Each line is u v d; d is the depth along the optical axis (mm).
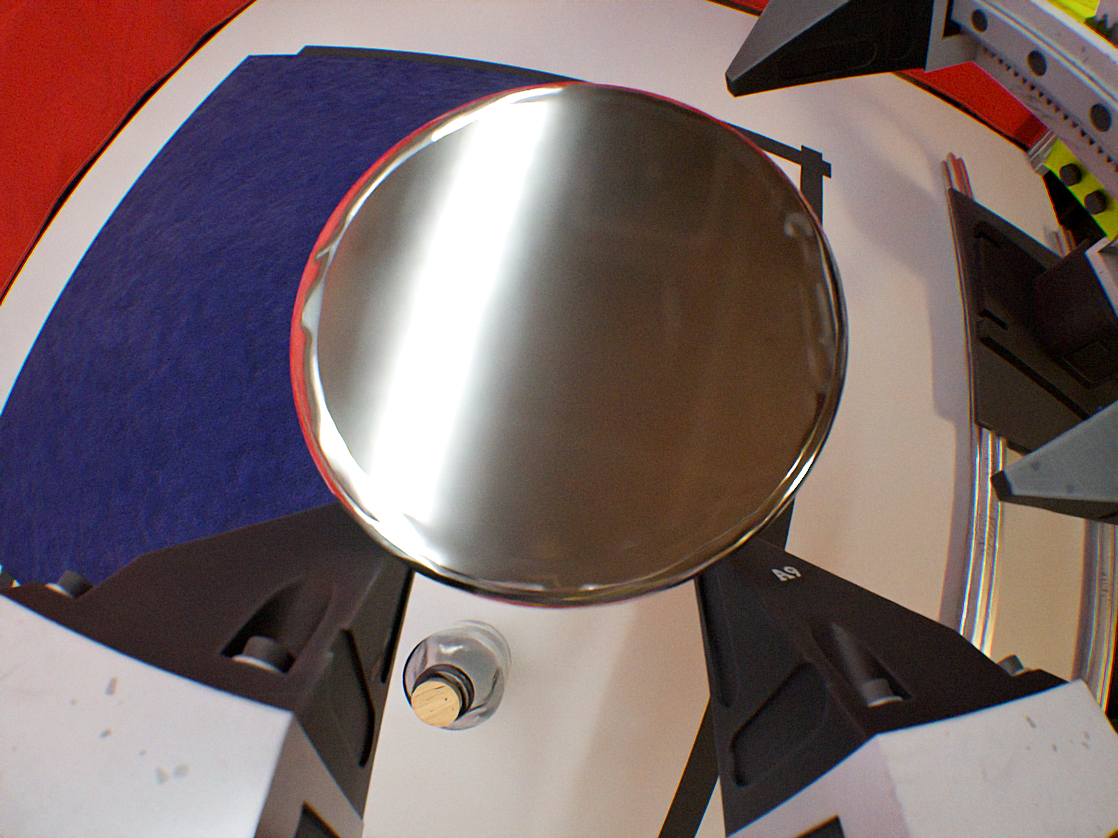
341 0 424
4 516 226
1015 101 373
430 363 67
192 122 348
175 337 276
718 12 434
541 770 213
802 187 342
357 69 367
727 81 99
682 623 241
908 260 328
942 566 252
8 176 257
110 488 241
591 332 66
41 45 227
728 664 73
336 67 369
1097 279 216
